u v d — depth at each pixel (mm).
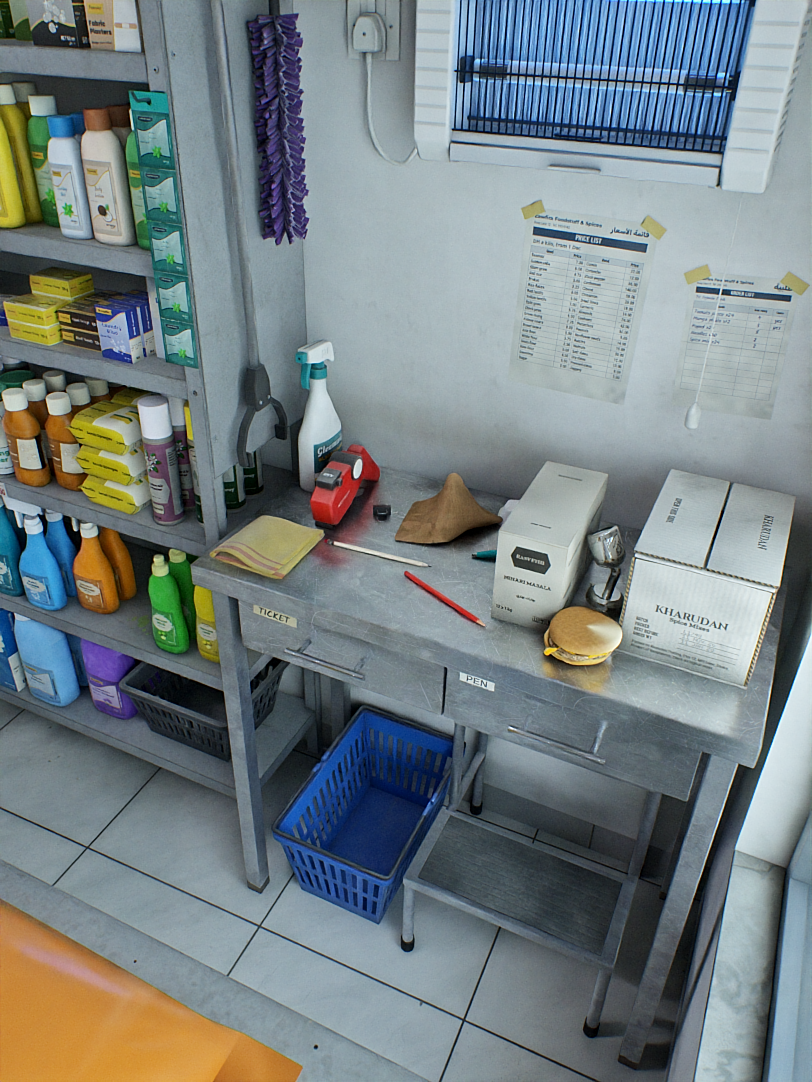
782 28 971
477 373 1483
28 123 1321
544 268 1343
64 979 134
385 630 1245
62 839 1931
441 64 1148
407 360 1531
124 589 1887
